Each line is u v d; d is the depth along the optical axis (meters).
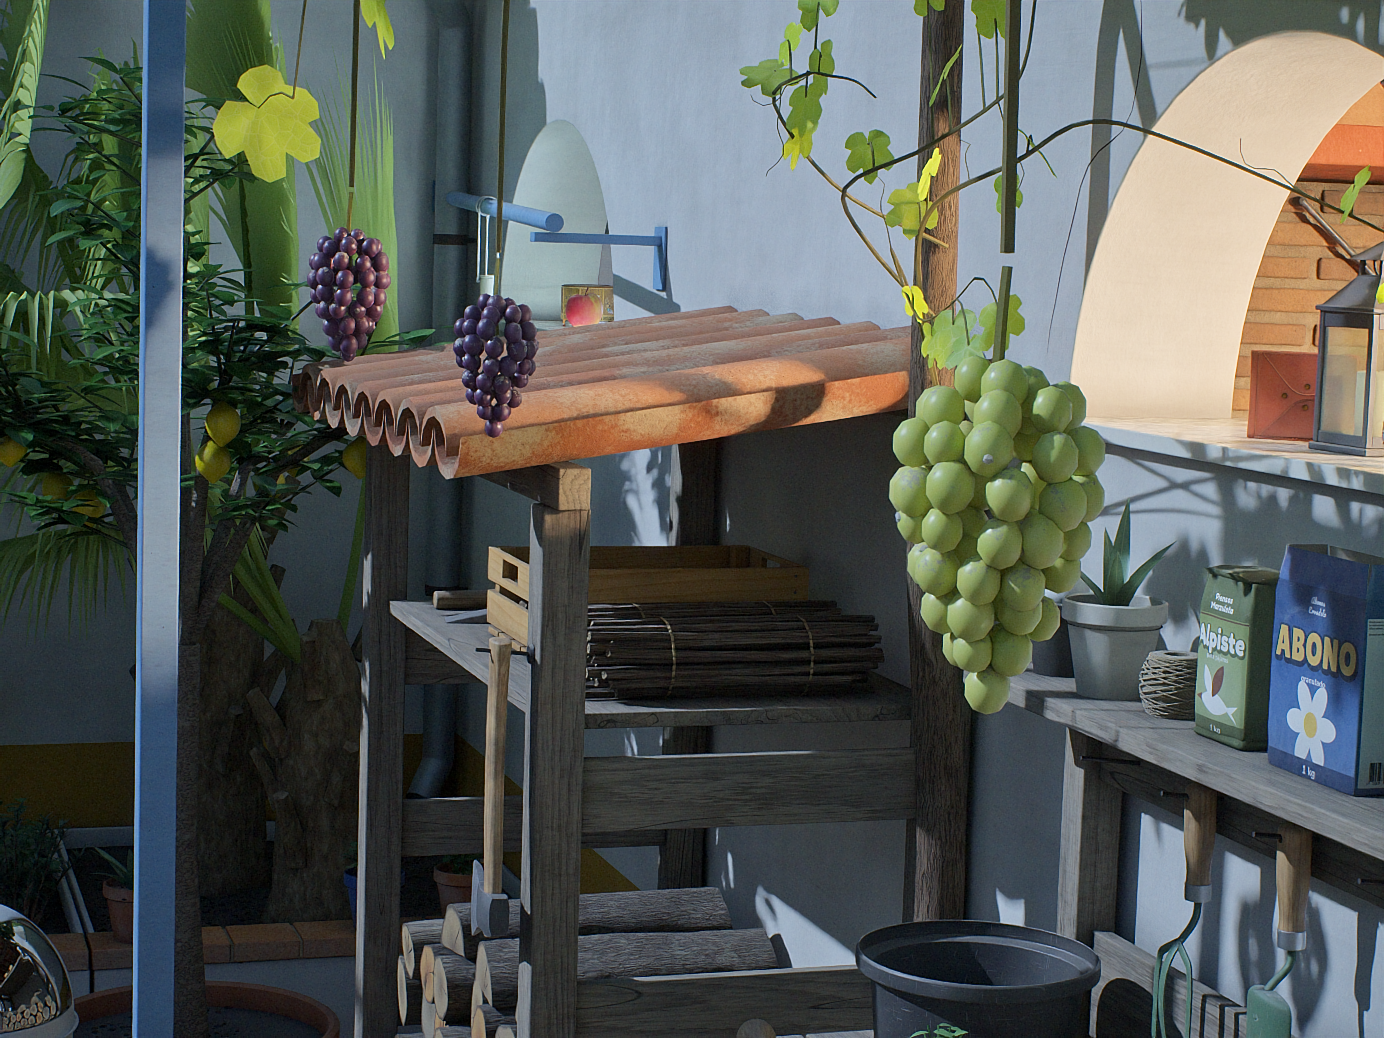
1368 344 2.587
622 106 4.798
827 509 3.804
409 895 5.530
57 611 5.785
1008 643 1.011
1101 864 2.905
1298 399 2.779
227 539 4.511
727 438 4.233
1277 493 2.612
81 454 4.321
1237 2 2.685
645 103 4.661
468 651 3.629
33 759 5.805
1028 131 3.159
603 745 4.923
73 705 5.819
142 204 2.728
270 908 5.257
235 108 2.844
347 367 3.841
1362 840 2.139
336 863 5.219
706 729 4.294
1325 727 2.295
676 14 4.488
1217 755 2.423
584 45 5.043
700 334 3.813
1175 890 2.813
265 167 2.842
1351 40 2.484
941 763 3.057
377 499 4.079
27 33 4.702
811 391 3.124
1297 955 2.577
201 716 5.457
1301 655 2.333
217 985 4.746
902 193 2.669
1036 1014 2.672
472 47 5.933
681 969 3.665
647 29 4.649
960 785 3.070
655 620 3.305
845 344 3.404
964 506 0.991
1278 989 2.611
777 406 3.116
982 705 1.023
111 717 5.848
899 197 2.668
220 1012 4.708
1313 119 2.893
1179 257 3.029
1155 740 2.487
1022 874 3.178
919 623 3.059
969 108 3.324
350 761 5.145
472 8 5.923
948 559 1.005
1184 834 2.628
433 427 3.138
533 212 4.622
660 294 4.577
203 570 4.477
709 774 3.208
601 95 4.930
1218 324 3.092
